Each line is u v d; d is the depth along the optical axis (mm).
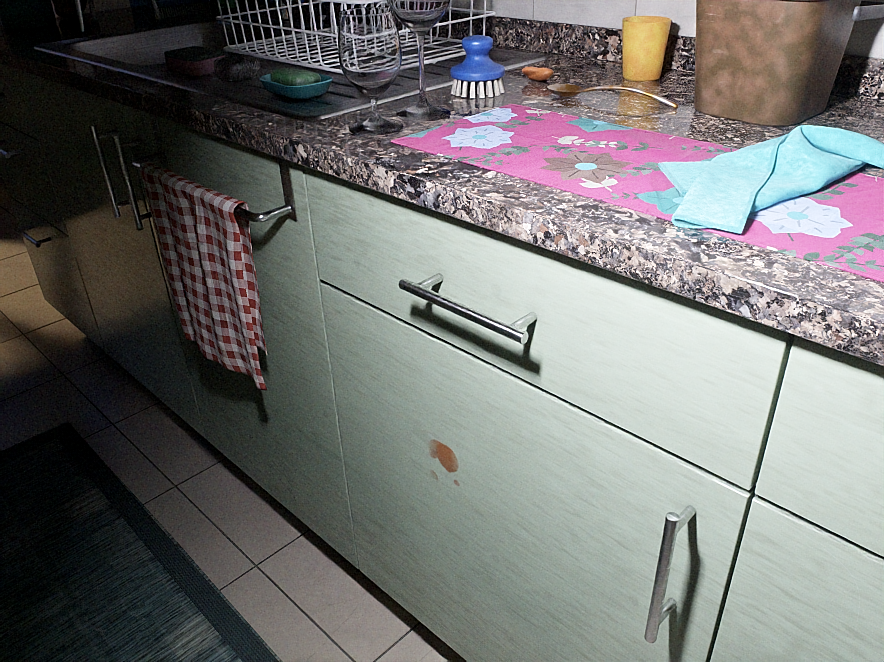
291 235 982
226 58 1148
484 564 961
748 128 831
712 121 860
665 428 647
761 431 577
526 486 828
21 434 1813
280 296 1075
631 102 946
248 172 998
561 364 709
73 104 1377
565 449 754
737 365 569
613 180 695
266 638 1288
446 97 1002
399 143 822
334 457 1160
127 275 1541
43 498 1608
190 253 1096
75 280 1855
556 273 667
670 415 637
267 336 1161
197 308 1148
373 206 826
